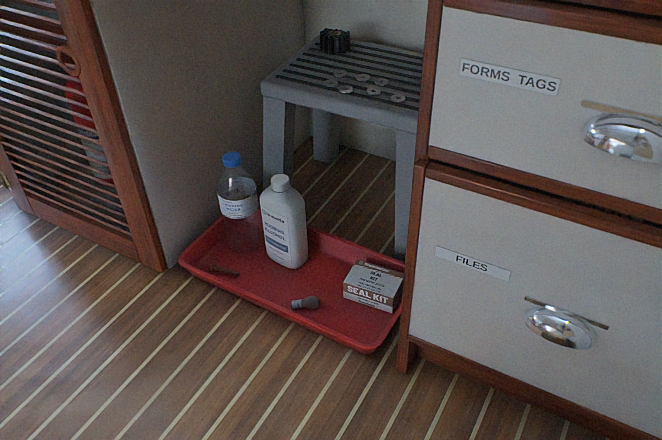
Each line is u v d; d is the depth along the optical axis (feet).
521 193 1.973
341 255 3.641
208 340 3.218
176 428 2.830
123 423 2.857
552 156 1.826
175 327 3.291
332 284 3.496
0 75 3.643
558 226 1.968
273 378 3.026
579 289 2.081
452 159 2.012
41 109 3.973
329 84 3.290
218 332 3.257
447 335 2.598
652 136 1.588
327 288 3.473
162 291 3.497
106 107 2.848
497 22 1.665
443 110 1.925
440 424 2.810
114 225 3.607
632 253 1.888
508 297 2.277
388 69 3.432
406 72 3.398
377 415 2.854
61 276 3.612
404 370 3.007
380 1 3.715
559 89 1.690
